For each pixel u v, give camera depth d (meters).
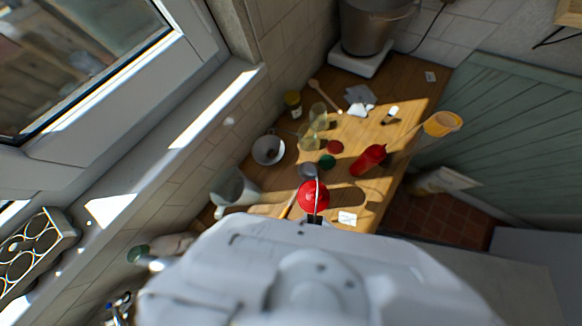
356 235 0.123
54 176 0.240
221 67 0.388
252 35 0.326
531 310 0.335
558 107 0.524
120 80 0.249
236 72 0.376
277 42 0.388
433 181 0.993
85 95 0.242
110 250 0.307
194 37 0.297
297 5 0.379
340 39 0.633
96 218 0.275
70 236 0.240
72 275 0.263
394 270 0.089
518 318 0.333
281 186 0.498
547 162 0.677
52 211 0.257
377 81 0.612
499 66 0.517
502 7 0.429
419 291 0.062
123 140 0.303
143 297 0.067
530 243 0.900
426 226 1.190
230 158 0.479
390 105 0.566
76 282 0.284
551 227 0.961
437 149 0.968
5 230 0.239
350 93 0.592
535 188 0.807
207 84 0.371
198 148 0.356
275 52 0.400
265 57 0.381
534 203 0.884
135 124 0.292
